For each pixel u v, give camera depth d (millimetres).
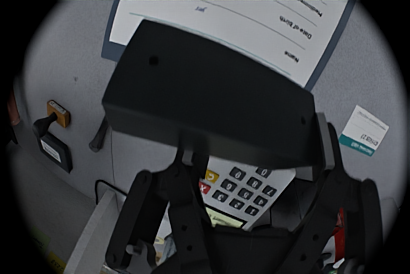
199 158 103
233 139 68
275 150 76
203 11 137
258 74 81
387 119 154
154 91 60
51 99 225
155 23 66
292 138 82
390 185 212
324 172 76
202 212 86
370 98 149
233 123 70
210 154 98
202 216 82
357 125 171
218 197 199
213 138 69
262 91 80
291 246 59
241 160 100
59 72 194
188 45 70
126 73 57
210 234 71
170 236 234
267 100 80
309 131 89
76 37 162
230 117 70
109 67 184
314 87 162
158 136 79
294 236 62
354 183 67
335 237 224
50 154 292
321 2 108
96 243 267
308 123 90
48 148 281
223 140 70
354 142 184
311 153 86
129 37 158
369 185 58
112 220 348
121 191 319
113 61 179
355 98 155
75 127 250
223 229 71
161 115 60
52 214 323
